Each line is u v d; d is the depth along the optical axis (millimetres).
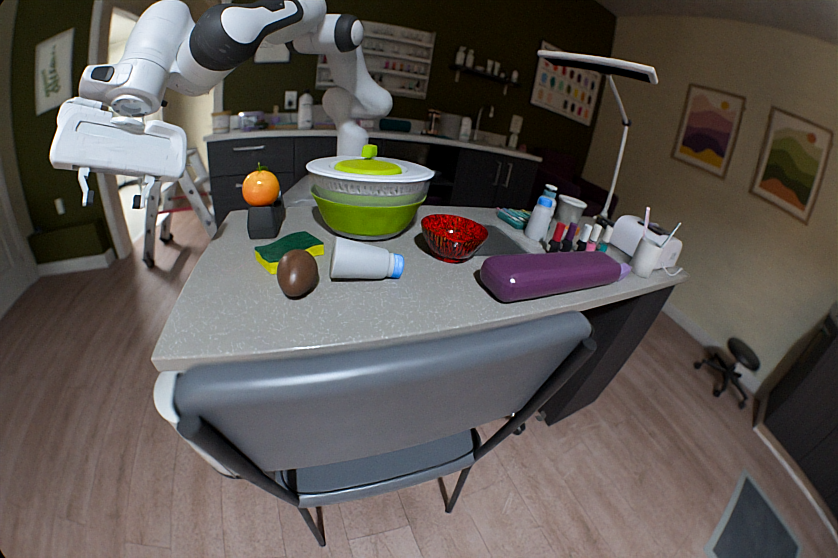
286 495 300
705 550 430
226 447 164
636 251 638
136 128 211
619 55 1949
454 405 259
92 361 752
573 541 613
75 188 1022
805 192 748
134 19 899
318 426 198
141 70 177
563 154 2425
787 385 788
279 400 154
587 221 1021
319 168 461
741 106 1057
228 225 534
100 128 165
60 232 1003
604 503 725
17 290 692
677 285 1904
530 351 230
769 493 502
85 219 1174
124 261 1455
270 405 155
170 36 193
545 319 247
